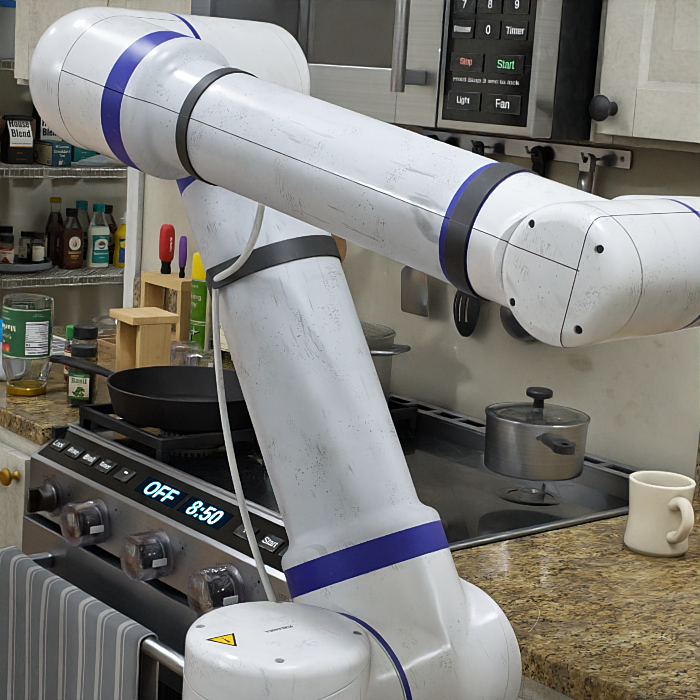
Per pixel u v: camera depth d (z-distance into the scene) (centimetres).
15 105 481.8
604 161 224.7
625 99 179.7
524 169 109.0
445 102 192.4
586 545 190.4
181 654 191.3
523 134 182.3
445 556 139.3
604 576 178.8
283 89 123.9
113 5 267.7
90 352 245.9
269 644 123.1
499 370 245.6
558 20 180.6
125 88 128.5
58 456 228.0
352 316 143.7
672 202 108.9
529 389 210.3
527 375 240.8
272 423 140.3
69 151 467.2
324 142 116.5
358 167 113.8
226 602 187.3
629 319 101.1
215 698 120.9
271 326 140.2
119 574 210.8
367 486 137.8
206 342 294.0
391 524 136.1
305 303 140.6
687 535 184.7
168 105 127.2
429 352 258.4
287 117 119.7
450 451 236.4
